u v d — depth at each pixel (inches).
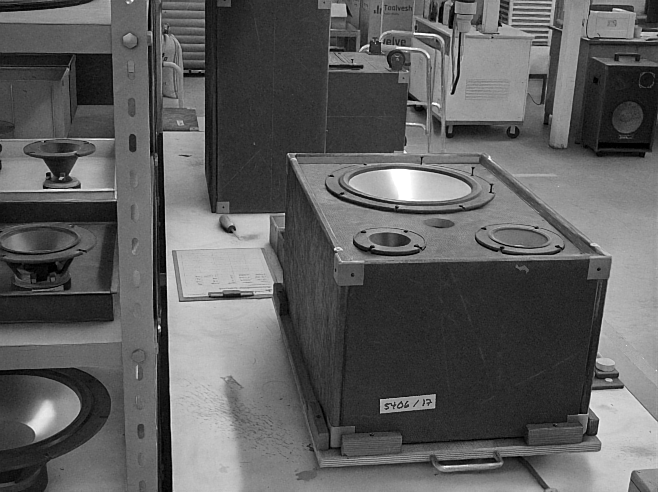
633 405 69.84
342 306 54.93
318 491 58.25
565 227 61.89
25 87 72.80
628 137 266.21
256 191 106.73
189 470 59.77
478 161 78.03
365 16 315.63
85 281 48.99
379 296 55.09
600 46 271.73
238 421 65.54
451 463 61.74
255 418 66.01
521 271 56.03
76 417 53.16
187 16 348.43
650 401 136.74
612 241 201.24
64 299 44.28
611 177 248.50
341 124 126.49
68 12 41.19
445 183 73.23
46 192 58.59
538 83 372.60
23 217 56.45
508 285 56.20
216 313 82.01
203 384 70.21
